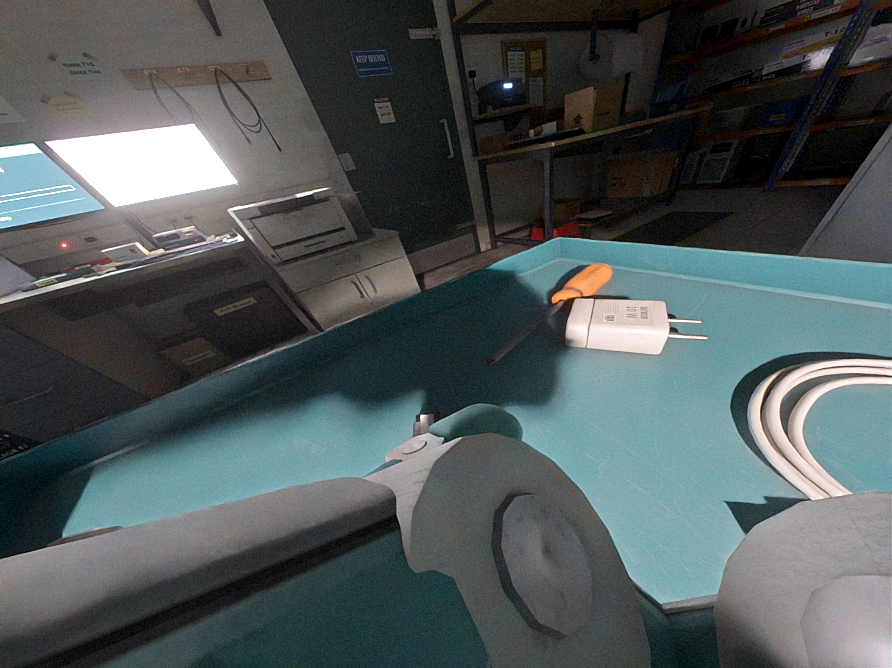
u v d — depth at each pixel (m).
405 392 0.180
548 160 1.695
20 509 0.153
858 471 0.101
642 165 2.509
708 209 2.439
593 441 0.129
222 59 1.240
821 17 2.089
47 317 1.049
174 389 1.407
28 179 1.034
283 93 1.393
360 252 1.439
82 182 1.155
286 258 1.297
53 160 1.042
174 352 1.480
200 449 0.170
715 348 0.163
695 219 2.273
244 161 1.444
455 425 0.076
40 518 0.149
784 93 2.437
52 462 0.164
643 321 0.160
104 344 1.208
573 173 2.700
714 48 2.273
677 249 0.227
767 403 0.123
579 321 0.172
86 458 0.173
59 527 0.142
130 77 1.131
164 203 1.371
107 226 1.312
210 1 1.148
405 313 0.245
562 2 1.614
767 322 0.174
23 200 1.052
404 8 1.466
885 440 0.108
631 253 0.257
